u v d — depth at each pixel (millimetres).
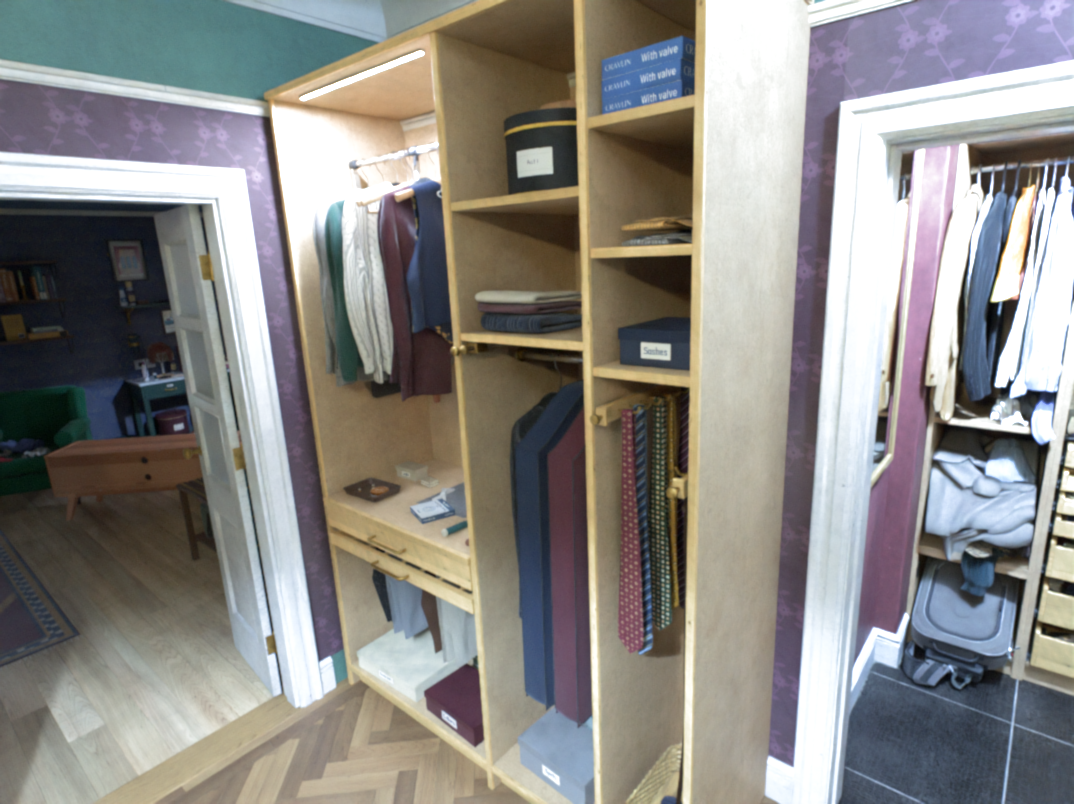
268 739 2406
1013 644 2628
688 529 1376
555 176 1527
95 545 4188
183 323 2491
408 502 2388
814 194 1588
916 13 1373
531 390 2025
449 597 2045
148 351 5908
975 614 2549
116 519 4613
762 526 1707
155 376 5858
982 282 2272
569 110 1487
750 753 1886
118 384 5932
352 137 2371
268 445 2306
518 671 2162
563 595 1645
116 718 2556
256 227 2193
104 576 3755
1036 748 2206
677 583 1770
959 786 2068
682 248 1252
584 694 1719
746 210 1357
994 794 2032
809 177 1587
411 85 2027
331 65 1845
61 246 5465
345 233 2045
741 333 1422
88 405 5767
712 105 1174
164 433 6036
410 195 1911
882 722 2356
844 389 1621
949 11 1335
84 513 4756
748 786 1914
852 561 1772
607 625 1673
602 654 1672
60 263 5474
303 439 2436
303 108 2209
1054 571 2378
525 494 1661
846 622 1815
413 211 2006
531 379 2018
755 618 1760
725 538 1505
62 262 5484
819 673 1839
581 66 1303
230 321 2178
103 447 4663
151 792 2182
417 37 1590
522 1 1393
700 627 1453
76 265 5565
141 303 5808
